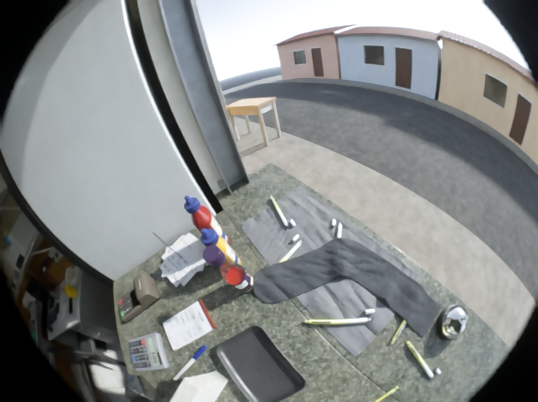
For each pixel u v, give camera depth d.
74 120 0.156
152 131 0.305
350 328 0.235
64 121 0.135
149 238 0.421
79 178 0.216
